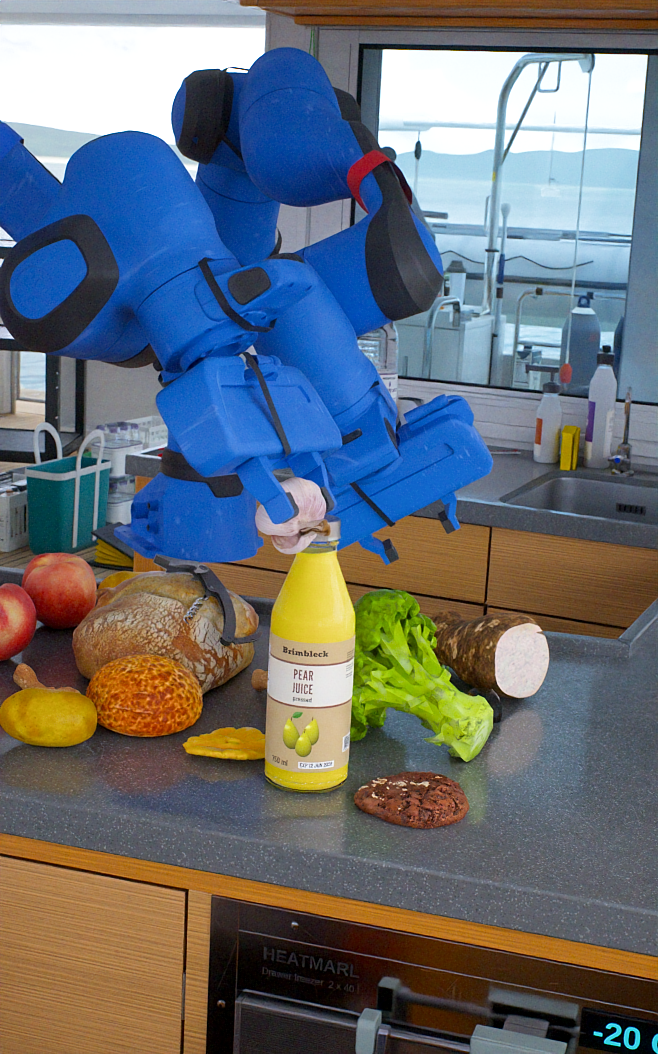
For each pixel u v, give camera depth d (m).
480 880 1.142
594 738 1.490
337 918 1.197
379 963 1.190
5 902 1.283
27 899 1.276
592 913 1.119
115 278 1.153
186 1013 1.252
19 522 5.869
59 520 5.722
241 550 2.090
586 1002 1.145
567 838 1.259
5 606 1.585
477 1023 1.175
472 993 1.171
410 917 1.176
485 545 2.498
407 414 1.464
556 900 1.126
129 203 1.146
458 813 1.276
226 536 2.075
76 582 1.707
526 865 1.205
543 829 1.274
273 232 1.965
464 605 2.531
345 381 1.399
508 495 2.647
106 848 1.230
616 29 2.709
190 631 1.534
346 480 1.394
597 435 2.905
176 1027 1.257
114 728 1.417
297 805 1.295
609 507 2.858
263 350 1.382
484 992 1.168
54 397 6.660
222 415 1.070
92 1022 1.280
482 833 1.259
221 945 1.228
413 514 2.526
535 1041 1.136
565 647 1.766
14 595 1.600
